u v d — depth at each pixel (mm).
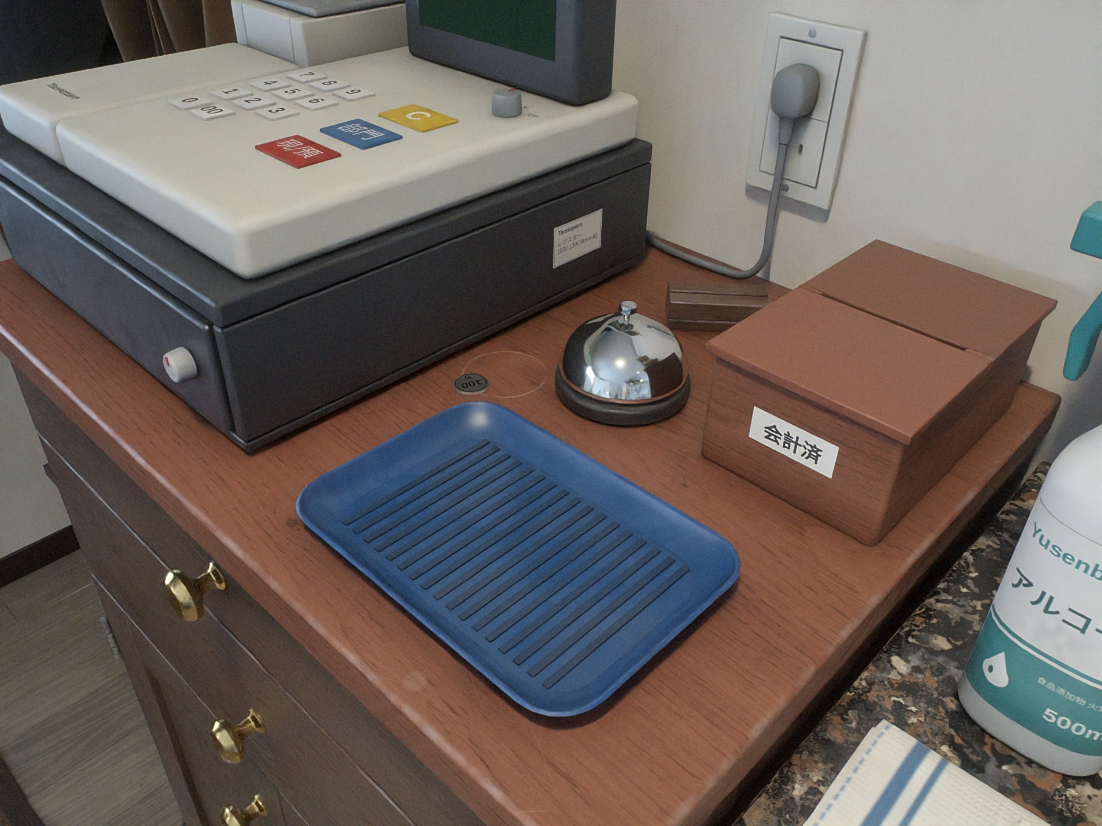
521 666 401
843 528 477
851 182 636
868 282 546
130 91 626
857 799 402
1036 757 422
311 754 591
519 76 639
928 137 586
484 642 411
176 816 1346
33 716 1479
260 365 495
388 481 501
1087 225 334
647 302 679
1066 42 512
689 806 353
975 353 483
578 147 618
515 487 499
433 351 590
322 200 488
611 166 644
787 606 437
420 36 694
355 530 467
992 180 570
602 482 494
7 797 1353
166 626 739
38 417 754
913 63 574
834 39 594
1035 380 602
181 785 1026
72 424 680
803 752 429
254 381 496
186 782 1001
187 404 560
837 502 472
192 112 588
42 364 594
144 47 920
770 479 498
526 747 371
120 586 804
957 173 583
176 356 497
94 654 1582
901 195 615
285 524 475
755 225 706
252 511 483
